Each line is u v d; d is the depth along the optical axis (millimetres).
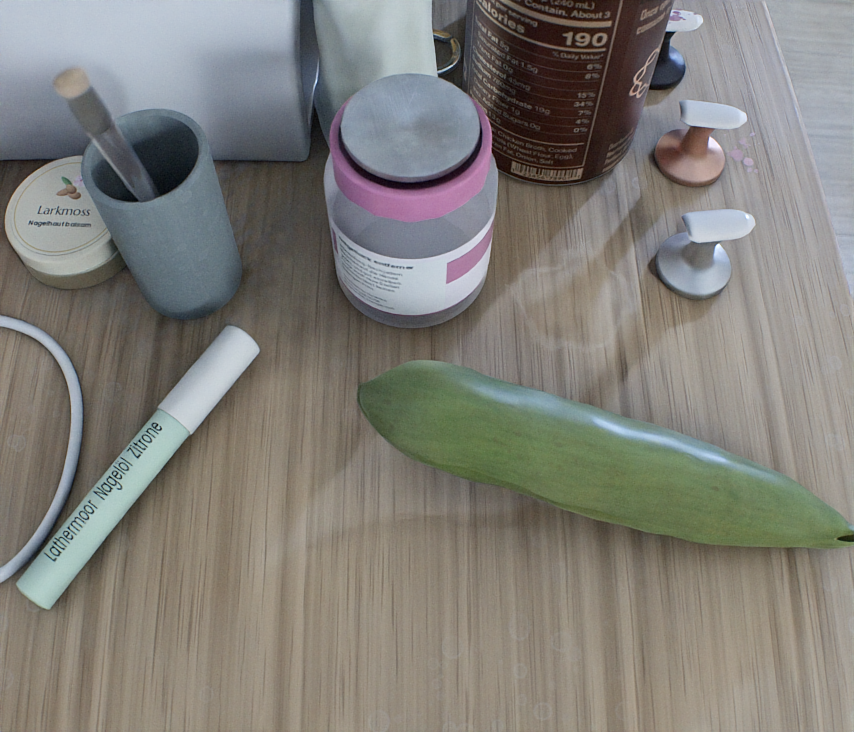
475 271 318
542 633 289
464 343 335
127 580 296
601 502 279
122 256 310
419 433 278
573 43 294
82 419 319
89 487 310
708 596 293
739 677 281
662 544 301
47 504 307
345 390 327
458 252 296
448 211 280
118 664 283
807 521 282
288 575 297
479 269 321
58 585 283
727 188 367
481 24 312
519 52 306
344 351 334
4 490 309
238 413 323
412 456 287
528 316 340
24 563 295
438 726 276
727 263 345
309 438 319
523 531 304
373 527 304
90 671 282
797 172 371
